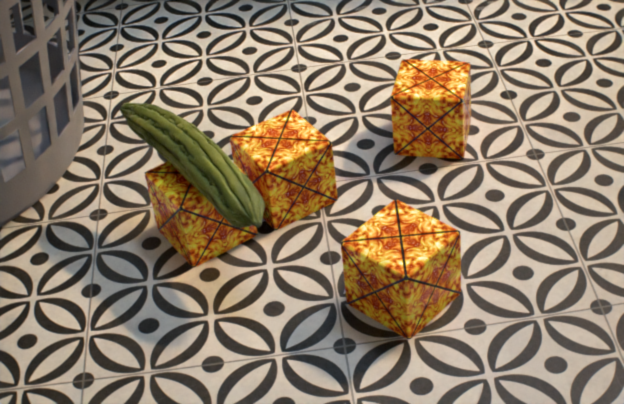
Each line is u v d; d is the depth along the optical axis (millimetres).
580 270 807
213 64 1100
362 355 762
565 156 921
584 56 1045
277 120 893
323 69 1070
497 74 1033
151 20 1191
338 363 758
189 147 818
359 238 766
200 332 796
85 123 1037
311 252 855
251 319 802
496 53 1064
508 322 773
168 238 878
